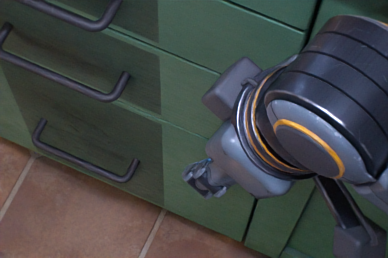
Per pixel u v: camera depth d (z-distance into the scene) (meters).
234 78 0.528
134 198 1.384
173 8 0.693
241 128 0.513
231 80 0.528
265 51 0.690
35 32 0.863
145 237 1.361
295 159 0.474
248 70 0.531
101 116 1.006
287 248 1.186
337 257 0.539
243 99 0.516
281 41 0.665
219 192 0.605
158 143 1.004
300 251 1.183
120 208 1.377
